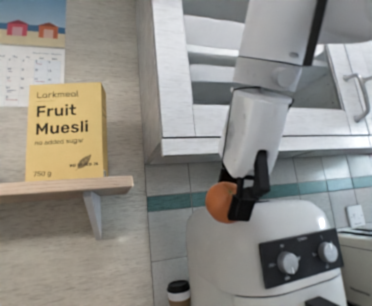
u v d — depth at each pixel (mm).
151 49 542
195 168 797
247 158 260
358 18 212
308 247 381
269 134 251
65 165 507
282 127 253
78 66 767
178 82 493
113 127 756
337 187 957
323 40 267
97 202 585
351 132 609
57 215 655
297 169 918
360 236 582
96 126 533
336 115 607
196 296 489
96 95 549
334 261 393
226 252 382
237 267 368
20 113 685
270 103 241
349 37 229
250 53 243
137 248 696
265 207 409
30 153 503
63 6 796
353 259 573
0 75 689
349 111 625
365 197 990
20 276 598
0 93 678
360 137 620
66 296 617
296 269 348
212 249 411
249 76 248
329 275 385
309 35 219
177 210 748
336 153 941
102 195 670
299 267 367
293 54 232
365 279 541
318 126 580
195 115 487
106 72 791
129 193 725
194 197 773
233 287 367
